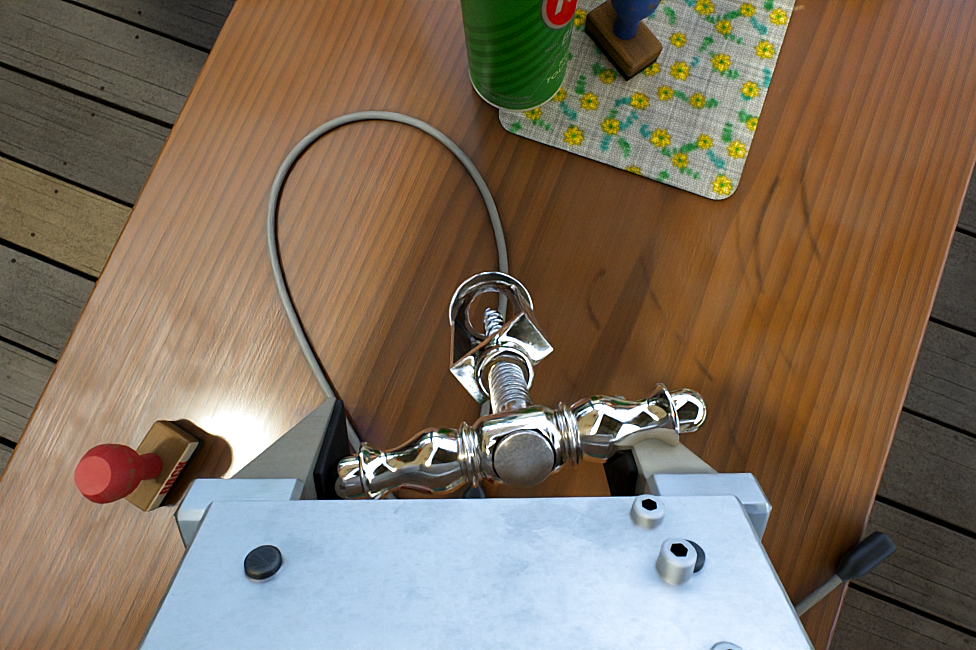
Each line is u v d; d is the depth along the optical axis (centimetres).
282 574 10.3
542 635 9.4
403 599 9.9
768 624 9.6
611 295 40.0
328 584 10.1
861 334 39.2
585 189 41.1
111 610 38.0
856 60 42.0
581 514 11.5
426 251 40.8
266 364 40.0
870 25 42.3
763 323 39.5
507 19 31.8
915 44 42.0
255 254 41.1
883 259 39.9
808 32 42.4
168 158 42.4
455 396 39.4
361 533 11.1
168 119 133.7
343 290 40.6
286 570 10.4
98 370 40.3
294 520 11.3
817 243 40.1
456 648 9.2
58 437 39.7
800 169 40.9
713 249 40.3
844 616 114.7
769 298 39.7
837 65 41.9
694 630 9.5
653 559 10.6
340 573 10.3
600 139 41.4
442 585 10.1
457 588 10.1
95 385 40.1
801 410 38.6
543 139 41.5
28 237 130.6
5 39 137.8
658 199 40.9
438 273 40.6
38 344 127.2
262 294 40.7
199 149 42.4
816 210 40.5
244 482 13.6
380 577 10.3
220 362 40.1
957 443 118.7
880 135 41.1
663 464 14.9
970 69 41.6
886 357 38.9
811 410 38.6
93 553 38.5
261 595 9.9
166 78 135.2
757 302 39.7
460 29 43.1
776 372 39.0
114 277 41.2
